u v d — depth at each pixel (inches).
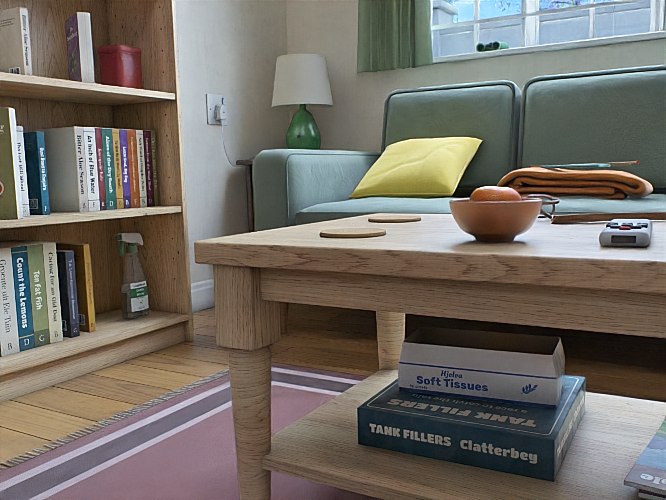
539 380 35.81
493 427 33.43
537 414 35.03
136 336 75.97
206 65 101.17
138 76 78.57
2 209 62.19
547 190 68.25
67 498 42.55
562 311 26.77
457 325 87.62
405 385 39.10
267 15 114.00
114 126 84.83
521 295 27.53
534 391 35.97
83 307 73.85
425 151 86.67
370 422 36.43
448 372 37.87
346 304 31.89
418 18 102.57
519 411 35.52
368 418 36.46
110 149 75.05
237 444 35.79
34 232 75.62
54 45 76.88
